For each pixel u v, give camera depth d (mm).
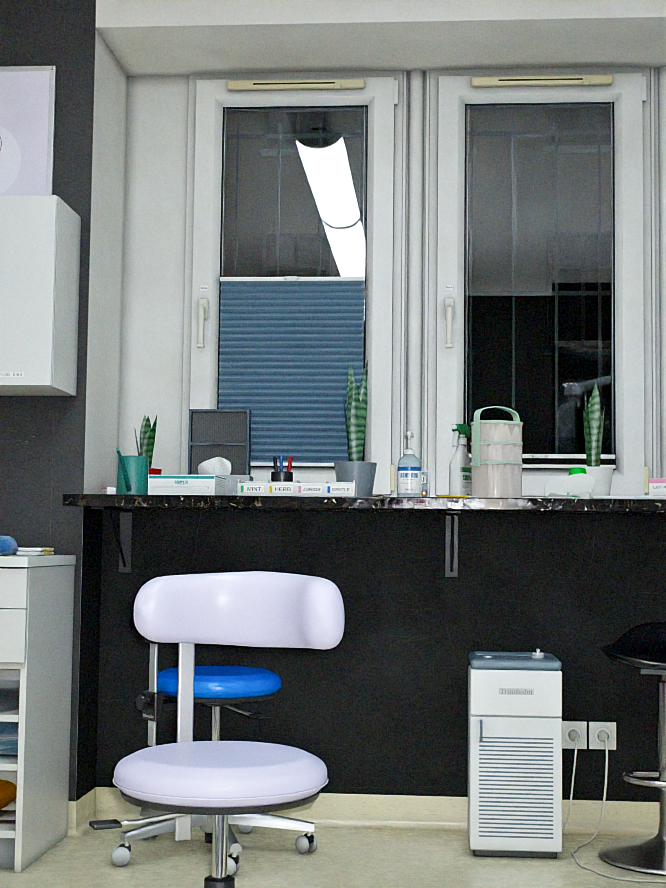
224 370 4403
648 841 3713
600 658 4073
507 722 3719
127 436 4437
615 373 4318
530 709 3717
